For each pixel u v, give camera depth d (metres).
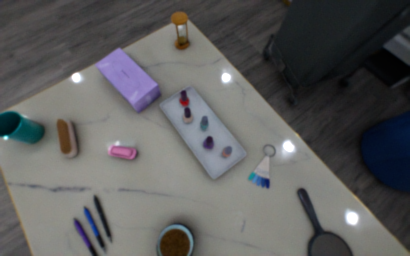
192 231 0.546
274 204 0.571
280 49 1.455
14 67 1.661
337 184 0.591
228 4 1.928
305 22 1.149
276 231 0.546
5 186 1.328
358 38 0.992
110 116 0.666
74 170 0.603
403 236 1.233
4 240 1.218
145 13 1.882
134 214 0.560
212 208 0.567
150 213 0.561
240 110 0.675
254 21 1.852
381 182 1.345
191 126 0.650
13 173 0.599
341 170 1.371
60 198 0.574
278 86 1.606
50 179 0.593
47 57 1.699
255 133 0.646
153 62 0.743
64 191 0.581
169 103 0.678
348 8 0.891
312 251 0.521
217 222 0.554
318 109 1.535
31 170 0.602
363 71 1.660
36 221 0.553
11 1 1.925
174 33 0.793
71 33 1.793
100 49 1.731
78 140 0.636
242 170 0.605
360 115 1.518
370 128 1.444
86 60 1.689
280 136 0.643
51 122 0.657
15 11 1.881
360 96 1.577
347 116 1.515
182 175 0.599
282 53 1.446
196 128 0.648
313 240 0.529
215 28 1.819
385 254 0.529
